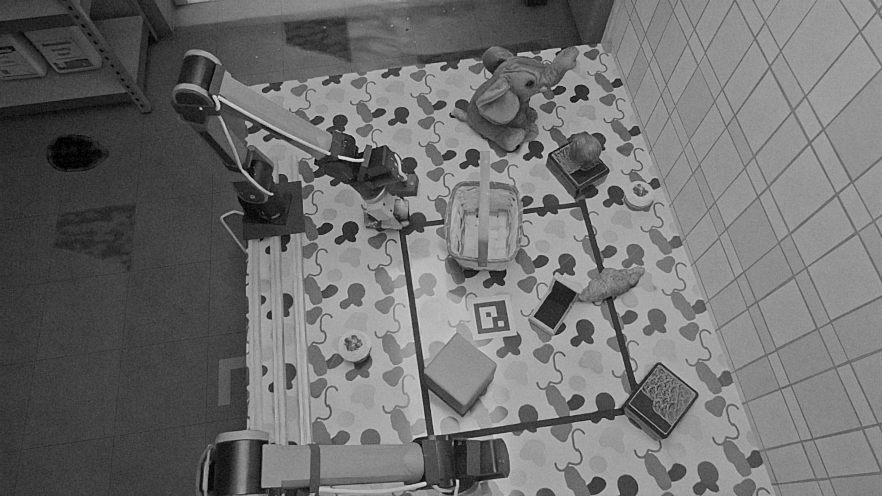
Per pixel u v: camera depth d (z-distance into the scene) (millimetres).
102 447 1810
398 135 1393
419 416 1106
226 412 1853
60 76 2303
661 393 1075
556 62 1172
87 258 2096
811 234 854
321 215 1300
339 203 1313
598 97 1438
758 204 971
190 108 897
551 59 1493
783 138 885
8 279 2063
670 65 1201
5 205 2197
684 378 1133
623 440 1083
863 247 759
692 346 1160
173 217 2166
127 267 2079
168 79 2459
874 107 711
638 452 1074
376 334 1178
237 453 644
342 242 1270
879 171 717
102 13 2419
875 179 725
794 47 834
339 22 2593
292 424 1102
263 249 1264
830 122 786
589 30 2427
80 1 1932
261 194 1138
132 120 2366
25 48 2180
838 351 832
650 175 1337
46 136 2336
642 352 1156
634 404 1067
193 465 1784
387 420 1104
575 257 1248
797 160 861
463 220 1266
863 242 758
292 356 1160
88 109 2394
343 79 1471
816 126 813
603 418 1101
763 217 962
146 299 2024
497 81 1216
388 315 1195
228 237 2127
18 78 2286
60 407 1865
